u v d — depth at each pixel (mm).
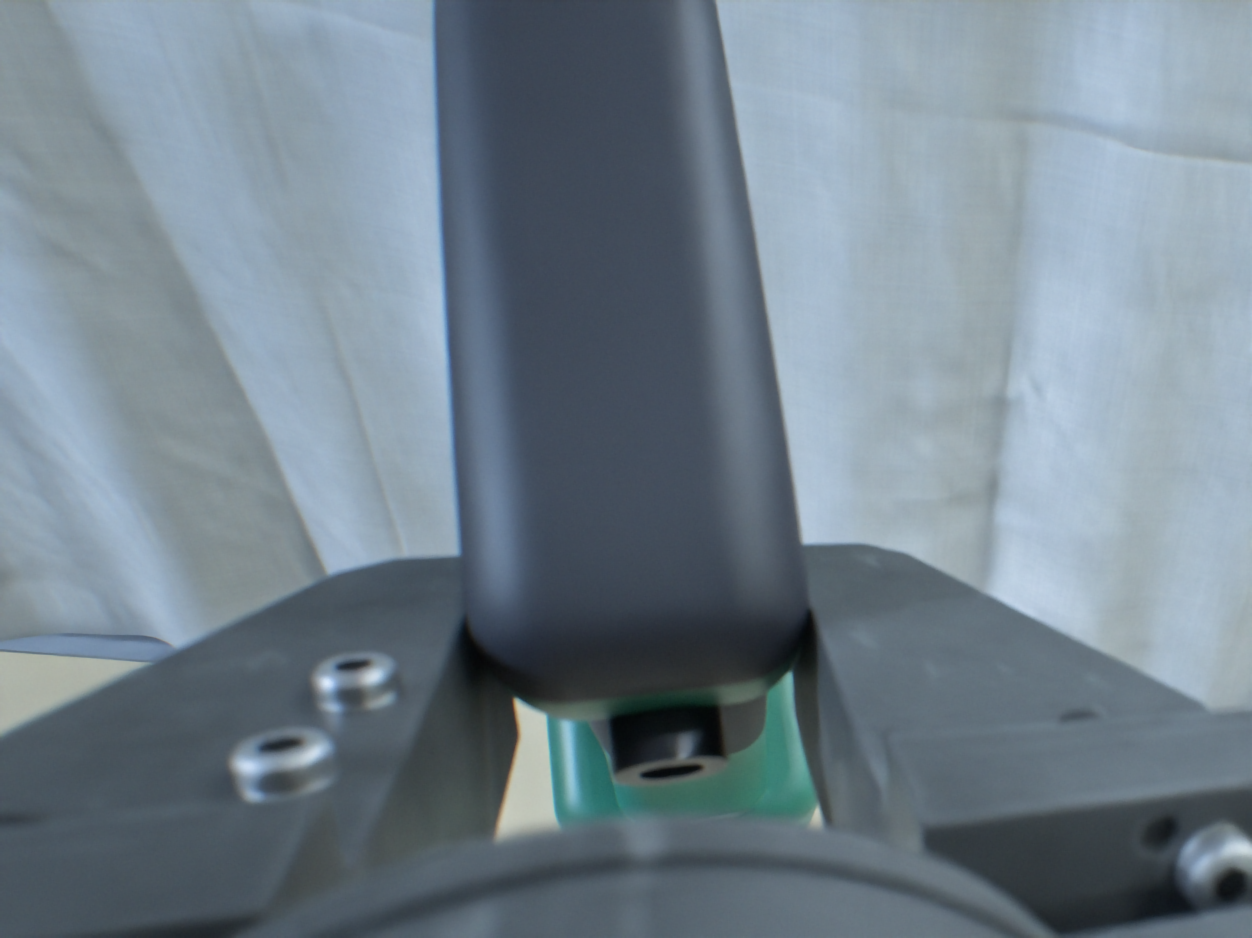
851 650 110
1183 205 515
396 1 436
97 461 557
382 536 610
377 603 112
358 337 539
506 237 112
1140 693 106
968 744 79
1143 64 476
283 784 76
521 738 642
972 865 70
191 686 92
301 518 614
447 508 608
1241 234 530
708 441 112
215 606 623
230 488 590
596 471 107
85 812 73
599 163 119
